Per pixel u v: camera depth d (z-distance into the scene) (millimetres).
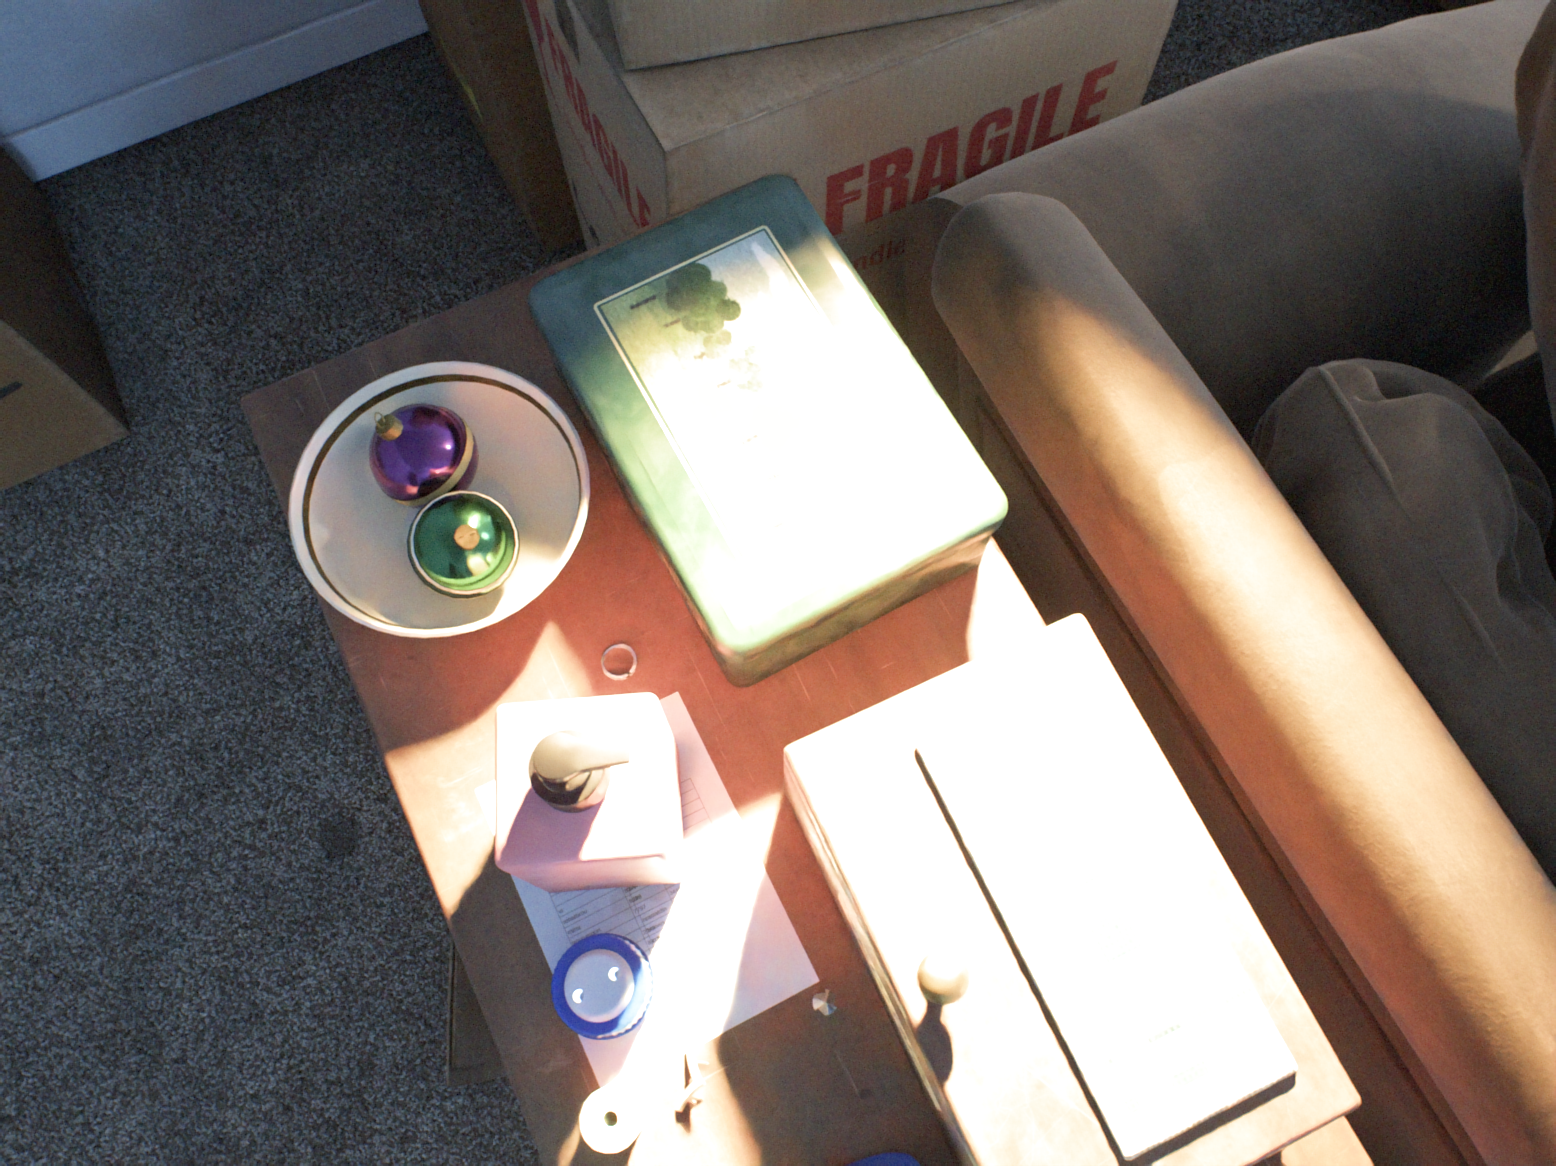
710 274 723
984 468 681
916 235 1026
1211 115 931
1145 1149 534
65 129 1708
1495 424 845
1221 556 681
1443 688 730
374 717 721
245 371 1661
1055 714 599
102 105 1704
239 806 1465
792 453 683
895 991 564
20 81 1630
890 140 1016
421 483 703
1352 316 925
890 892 576
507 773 582
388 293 1699
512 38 1351
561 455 745
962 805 584
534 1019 664
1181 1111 538
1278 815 697
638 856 571
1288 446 777
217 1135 1339
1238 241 883
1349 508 750
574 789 544
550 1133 645
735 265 725
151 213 1745
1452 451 754
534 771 552
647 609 743
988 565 752
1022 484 972
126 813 1458
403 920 1417
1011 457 957
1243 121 920
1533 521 816
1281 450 779
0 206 1483
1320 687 653
